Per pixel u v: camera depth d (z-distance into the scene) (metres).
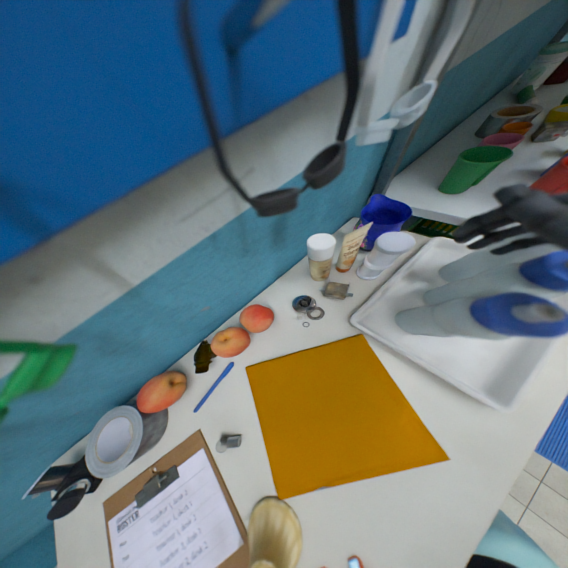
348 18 0.088
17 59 0.060
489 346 0.256
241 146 0.148
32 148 0.074
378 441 0.226
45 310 0.136
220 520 0.225
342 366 0.279
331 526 0.205
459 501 0.194
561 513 0.596
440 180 0.410
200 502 0.238
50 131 0.074
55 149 0.077
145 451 0.268
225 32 0.084
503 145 0.333
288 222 0.280
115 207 0.120
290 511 0.215
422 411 0.238
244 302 0.393
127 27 0.069
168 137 0.100
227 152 0.143
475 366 0.248
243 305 0.402
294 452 0.239
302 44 0.111
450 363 0.256
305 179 0.155
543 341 0.232
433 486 0.203
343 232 0.443
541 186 0.291
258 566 0.171
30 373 0.096
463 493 0.196
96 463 0.254
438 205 0.373
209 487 0.244
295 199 0.144
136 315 0.204
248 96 0.111
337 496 0.216
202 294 0.262
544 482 0.635
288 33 0.102
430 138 0.447
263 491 0.233
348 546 0.195
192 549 0.218
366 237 0.330
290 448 0.242
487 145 0.345
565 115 0.388
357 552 0.191
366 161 0.309
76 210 0.096
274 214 0.141
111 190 0.099
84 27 0.063
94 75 0.071
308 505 0.217
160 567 0.216
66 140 0.078
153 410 0.265
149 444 0.270
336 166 0.145
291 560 0.186
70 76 0.068
